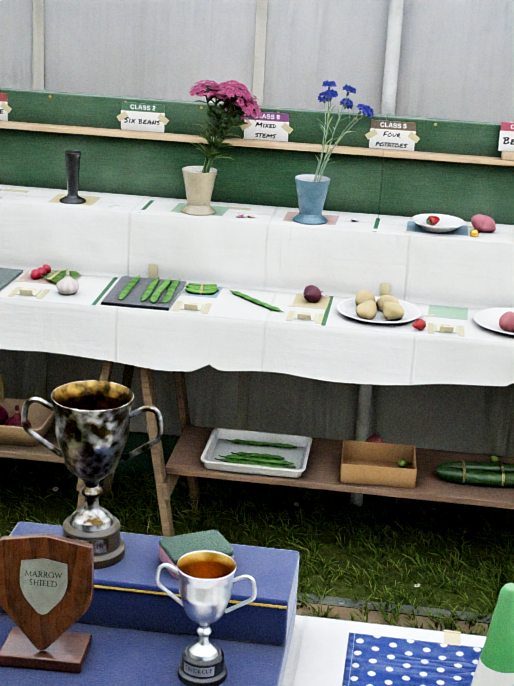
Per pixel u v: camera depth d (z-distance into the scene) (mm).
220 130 3472
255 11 3592
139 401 4015
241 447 3697
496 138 3519
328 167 3603
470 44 3548
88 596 1711
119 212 3514
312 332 3268
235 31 3614
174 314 3303
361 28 3570
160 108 3610
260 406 3965
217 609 1676
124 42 3670
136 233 3523
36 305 3342
